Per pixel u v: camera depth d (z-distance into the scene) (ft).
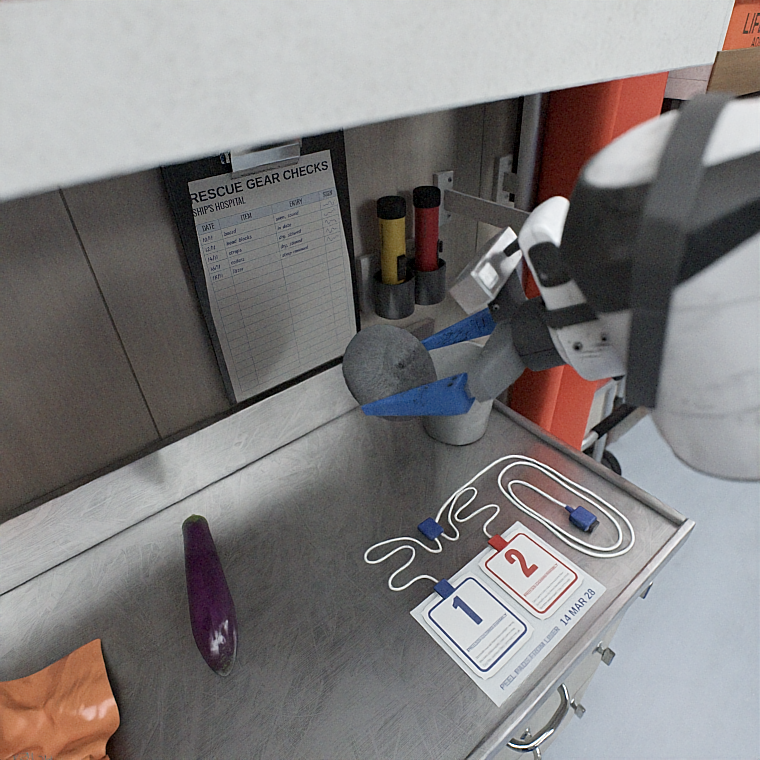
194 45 0.591
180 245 1.879
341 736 1.529
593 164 0.699
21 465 1.864
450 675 1.661
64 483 2.006
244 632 1.809
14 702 1.584
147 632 1.820
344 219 2.230
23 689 1.642
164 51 0.575
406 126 2.271
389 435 2.616
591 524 2.077
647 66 1.185
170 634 1.811
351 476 2.400
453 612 1.825
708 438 0.751
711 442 0.753
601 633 1.737
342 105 0.746
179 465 2.230
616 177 0.630
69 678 1.642
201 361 2.157
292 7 0.640
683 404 0.735
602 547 2.025
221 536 2.153
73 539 2.056
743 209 0.532
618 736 3.673
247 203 1.915
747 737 3.602
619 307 0.684
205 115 0.635
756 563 4.749
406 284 2.388
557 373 2.453
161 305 1.936
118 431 2.056
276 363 2.347
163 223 1.804
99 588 1.970
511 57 0.908
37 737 1.536
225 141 0.665
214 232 1.886
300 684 1.658
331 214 2.175
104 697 1.593
